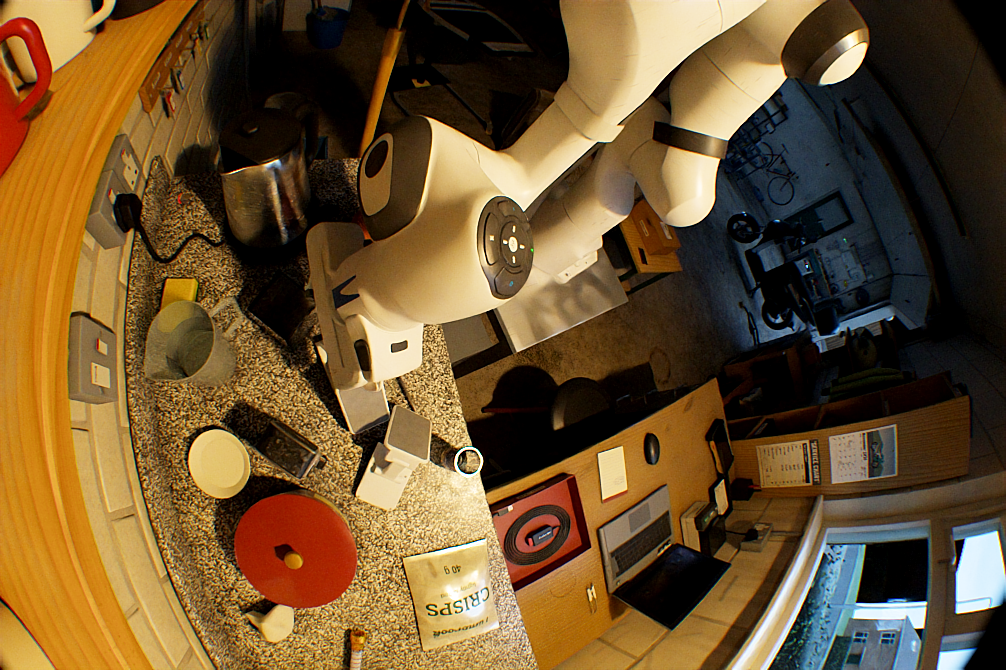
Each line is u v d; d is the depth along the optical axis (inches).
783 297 121.22
